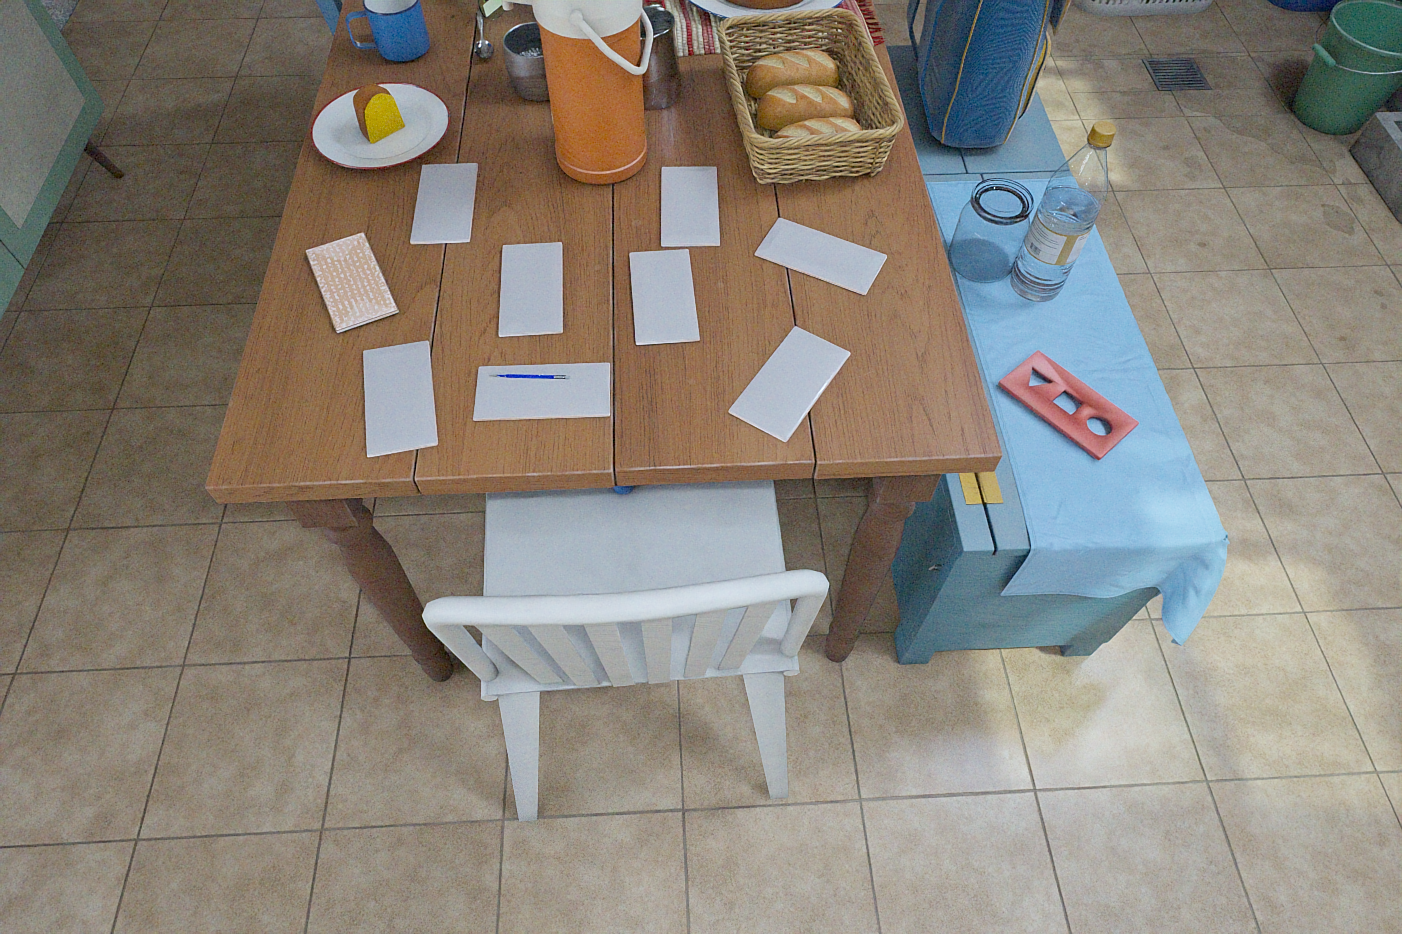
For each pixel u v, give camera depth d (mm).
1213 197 2360
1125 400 1412
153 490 1848
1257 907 1441
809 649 1672
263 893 1441
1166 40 2746
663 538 1320
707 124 1286
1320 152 2464
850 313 1091
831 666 1654
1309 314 2138
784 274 1126
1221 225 2303
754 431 995
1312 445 1932
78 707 1602
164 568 1752
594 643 901
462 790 1529
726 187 1214
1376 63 2301
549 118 1291
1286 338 2096
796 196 1205
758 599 798
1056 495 1316
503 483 973
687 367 1044
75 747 1564
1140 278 2198
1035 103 1823
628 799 1523
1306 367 2050
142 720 1590
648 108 1299
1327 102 2441
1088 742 1582
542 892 1444
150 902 1432
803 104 1233
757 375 1031
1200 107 2568
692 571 1290
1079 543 1271
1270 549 1794
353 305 1082
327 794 1526
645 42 1115
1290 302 2159
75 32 2724
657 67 1252
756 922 1424
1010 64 1571
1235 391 2010
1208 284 2189
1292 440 1938
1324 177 2407
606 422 1000
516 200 1196
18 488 1848
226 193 2339
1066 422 1368
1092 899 1445
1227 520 1829
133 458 1890
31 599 1714
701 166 1237
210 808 1510
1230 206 2342
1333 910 1439
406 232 1162
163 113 2516
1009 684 1640
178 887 1444
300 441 983
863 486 1866
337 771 1545
